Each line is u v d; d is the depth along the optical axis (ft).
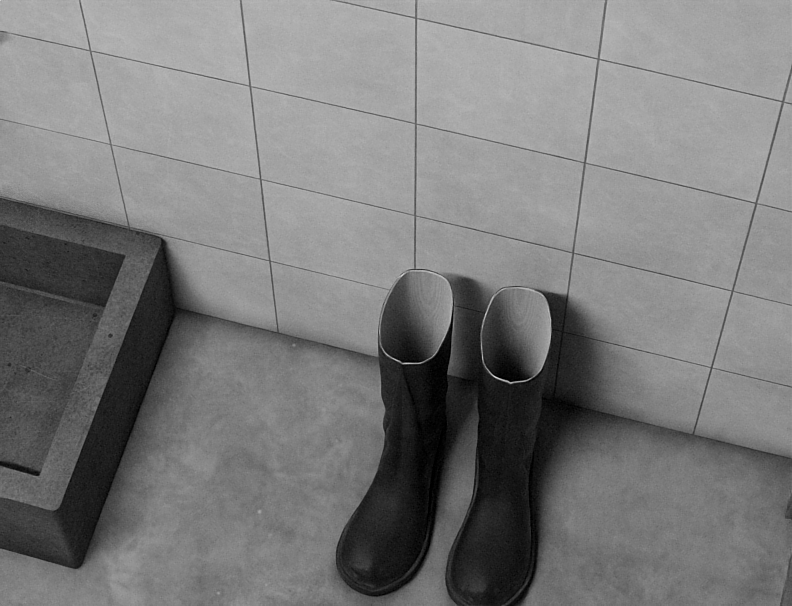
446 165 7.975
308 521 9.134
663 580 8.979
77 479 8.634
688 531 9.091
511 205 8.092
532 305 8.381
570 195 7.912
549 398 9.405
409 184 8.168
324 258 8.870
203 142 8.326
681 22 6.817
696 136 7.349
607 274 8.335
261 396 9.438
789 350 8.445
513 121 7.593
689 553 9.039
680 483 9.205
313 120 7.962
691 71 7.031
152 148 8.478
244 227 8.832
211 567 9.030
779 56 6.821
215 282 9.339
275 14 7.426
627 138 7.481
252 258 9.049
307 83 7.754
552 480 9.219
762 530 9.088
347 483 9.222
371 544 8.885
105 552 9.067
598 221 8.014
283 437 9.336
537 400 8.410
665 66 7.049
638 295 8.407
